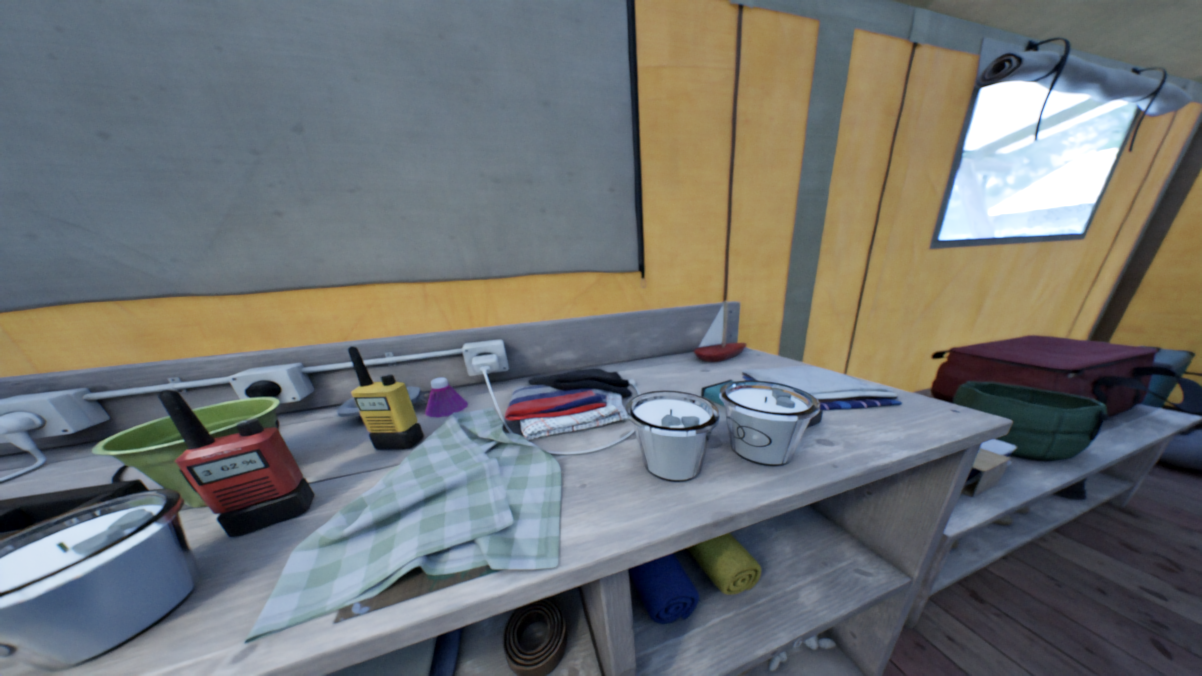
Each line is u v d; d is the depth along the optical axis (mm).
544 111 576
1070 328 1537
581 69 572
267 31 444
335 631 185
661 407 317
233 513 256
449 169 559
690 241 758
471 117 545
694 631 416
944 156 924
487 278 634
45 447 440
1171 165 1337
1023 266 1237
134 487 296
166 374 455
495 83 541
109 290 477
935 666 630
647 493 282
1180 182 1355
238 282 520
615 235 690
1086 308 1517
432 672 381
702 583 478
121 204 453
